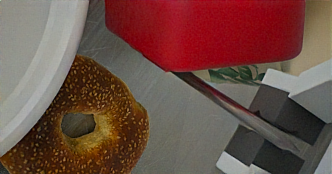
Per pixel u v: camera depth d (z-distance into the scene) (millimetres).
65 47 162
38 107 160
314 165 388
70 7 162
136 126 295
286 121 123
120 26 192
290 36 165
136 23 173
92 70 268
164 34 150
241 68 275
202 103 350
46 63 162
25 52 158
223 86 359
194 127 350
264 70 256
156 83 324
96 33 291
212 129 361
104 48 296
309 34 313
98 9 289
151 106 325
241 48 158
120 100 284
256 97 134
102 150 281
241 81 295
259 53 161
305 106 123
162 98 329
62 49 162
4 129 157
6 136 156
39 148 252
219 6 150
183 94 338
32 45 159
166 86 329
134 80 313
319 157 389
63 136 268
